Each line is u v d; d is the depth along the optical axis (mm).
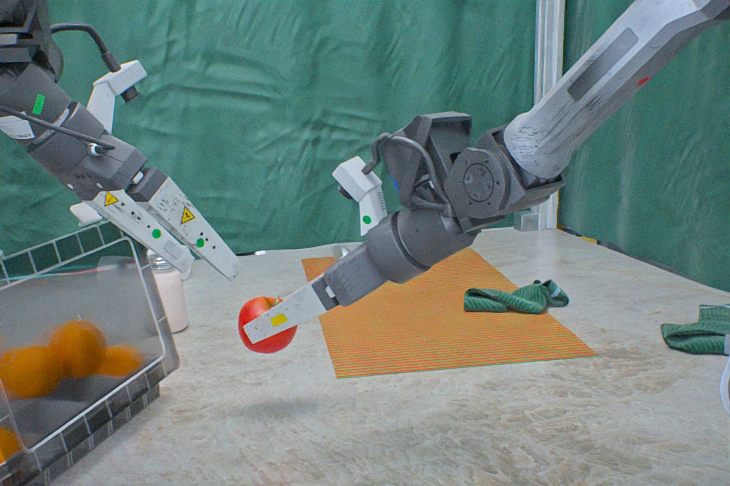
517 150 615
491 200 633
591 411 840
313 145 1527
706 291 1220
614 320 1108
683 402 855
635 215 1419
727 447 760
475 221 674
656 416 825
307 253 1527
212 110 1463
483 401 871
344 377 943
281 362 998
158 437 814
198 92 1444
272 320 784
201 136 1462
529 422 820
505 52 1596
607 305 1171
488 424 818
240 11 1441
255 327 804
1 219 1400
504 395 884
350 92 1525
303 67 1484
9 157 1385
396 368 964
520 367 958
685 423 809
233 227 1529
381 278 730
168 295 1097
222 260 744
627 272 1332
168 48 1408
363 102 1530
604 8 1455
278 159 1516
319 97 1514
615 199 1503
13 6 605
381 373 950
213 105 1463
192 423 842
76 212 799
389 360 989
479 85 1599
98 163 675
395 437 797
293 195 1534
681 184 1308
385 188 1587
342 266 715
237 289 1310
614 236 1518
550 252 1474
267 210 1539
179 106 1437
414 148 687
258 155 1510
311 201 1549
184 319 1119
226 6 1434
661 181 1356
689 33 532
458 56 1569
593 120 589
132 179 677
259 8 1445
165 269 1095
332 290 717
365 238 1599
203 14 1421
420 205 693
